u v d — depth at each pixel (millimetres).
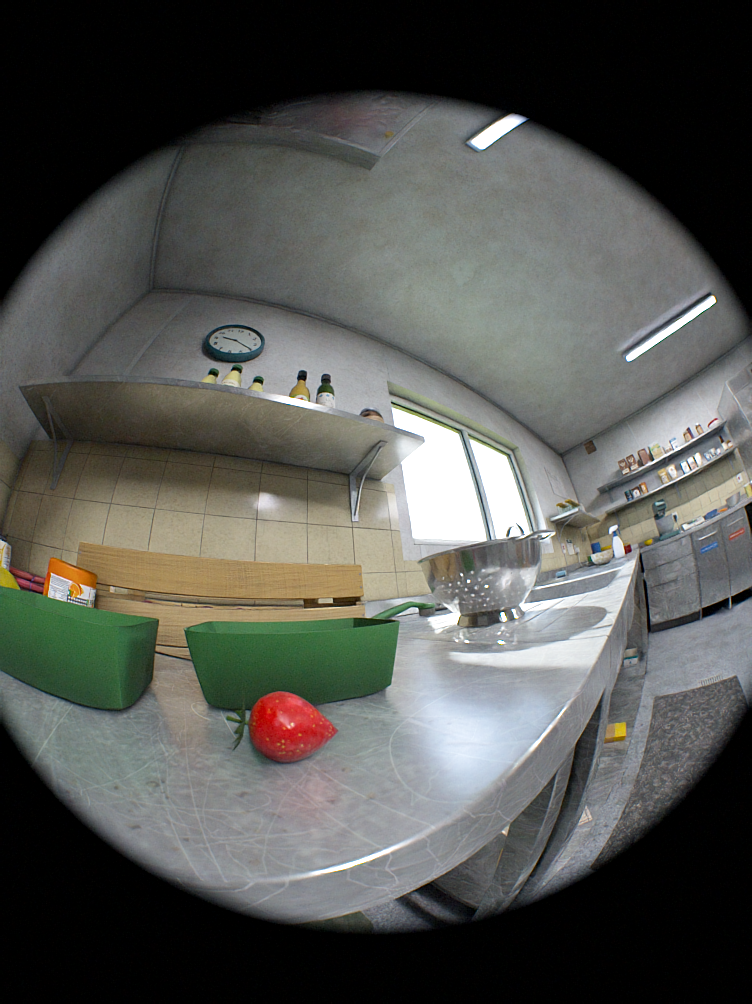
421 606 663
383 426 640
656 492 1563
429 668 178
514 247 667
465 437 1564
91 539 374
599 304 818
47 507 293
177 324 689
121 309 497
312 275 899
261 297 963
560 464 2661
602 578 627
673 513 1400
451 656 203
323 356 1042
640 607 953
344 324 1237
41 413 225
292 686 113
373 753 67
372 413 759
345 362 1103
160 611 200
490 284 938
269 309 999
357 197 489
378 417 758
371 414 757
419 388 1351
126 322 542
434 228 651
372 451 728
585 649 117
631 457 1820
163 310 662
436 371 1590
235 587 260
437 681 144
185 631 100
